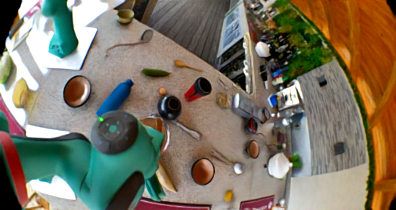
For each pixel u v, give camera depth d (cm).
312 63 152.4
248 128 94.1
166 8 223.8
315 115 128.6
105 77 49.6
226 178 75.0
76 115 36.8
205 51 250.7
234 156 84.8
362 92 87.9
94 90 44.9
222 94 92.1
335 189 68.3
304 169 114.5
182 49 85.6
